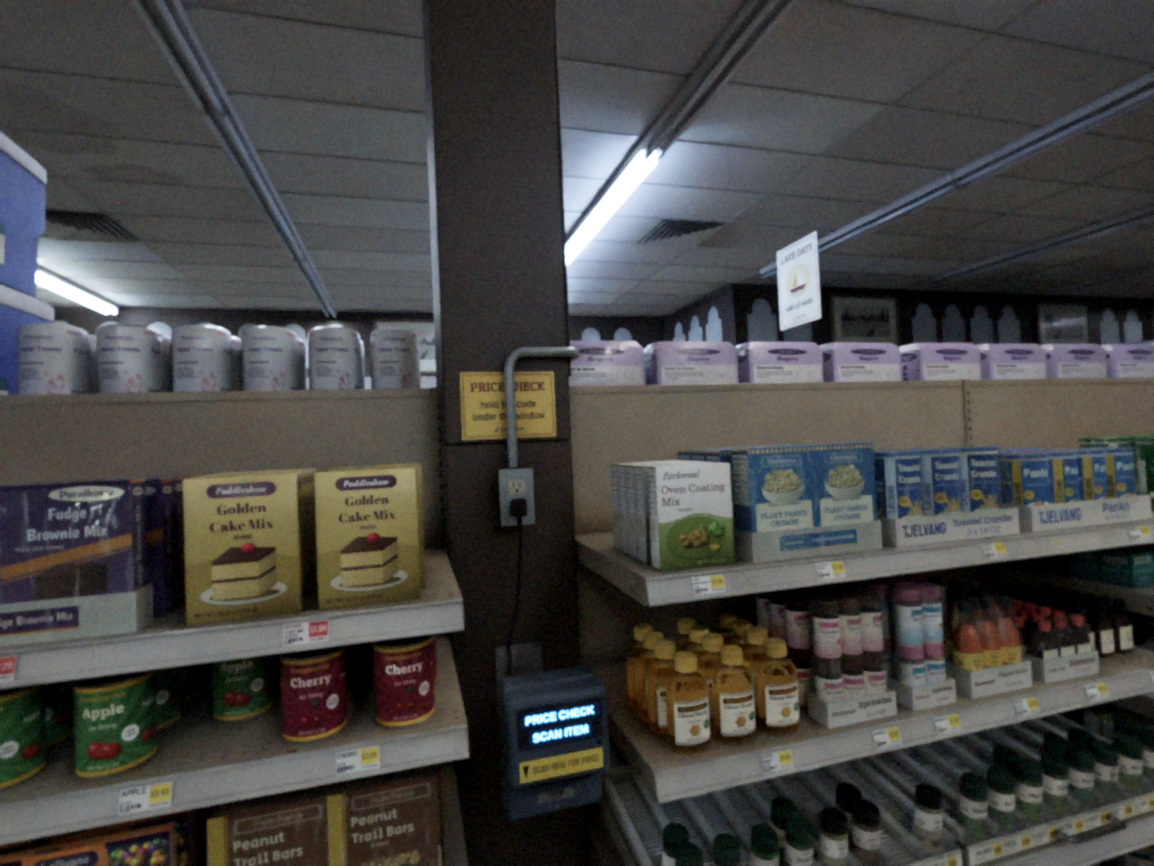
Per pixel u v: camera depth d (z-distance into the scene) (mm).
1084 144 3968
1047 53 2970
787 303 4373
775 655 1012
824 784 1256
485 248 1236
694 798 1217
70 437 1110
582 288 7170
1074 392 1823
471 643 1201
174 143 3458
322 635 779
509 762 876
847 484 1052
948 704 1089
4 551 714
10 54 2658
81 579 735
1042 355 2041
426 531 1281
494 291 1238
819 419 1566
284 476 803
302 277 5848
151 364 1332
